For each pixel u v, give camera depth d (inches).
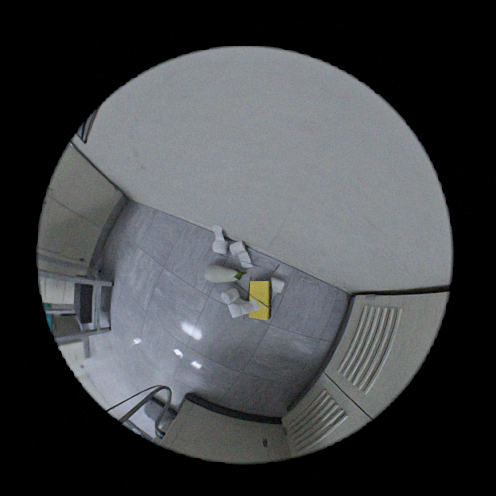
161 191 13.65
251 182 7.11
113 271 20.10
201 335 16.84
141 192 17.05
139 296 18.54
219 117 3.10
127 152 5.83
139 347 15.19
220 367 15.04
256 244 18.46
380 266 6.46
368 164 2.15
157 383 12.49
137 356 14.34
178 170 8.12
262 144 4.13
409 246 2.77
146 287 19.08
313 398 7.89
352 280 12.48
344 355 9.77
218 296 18.65
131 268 20.21
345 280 13.82
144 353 14.87
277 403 11.59
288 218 9.01
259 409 11.18
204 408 9.86
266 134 3.52
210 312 17.96
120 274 19.86
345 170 3.18
